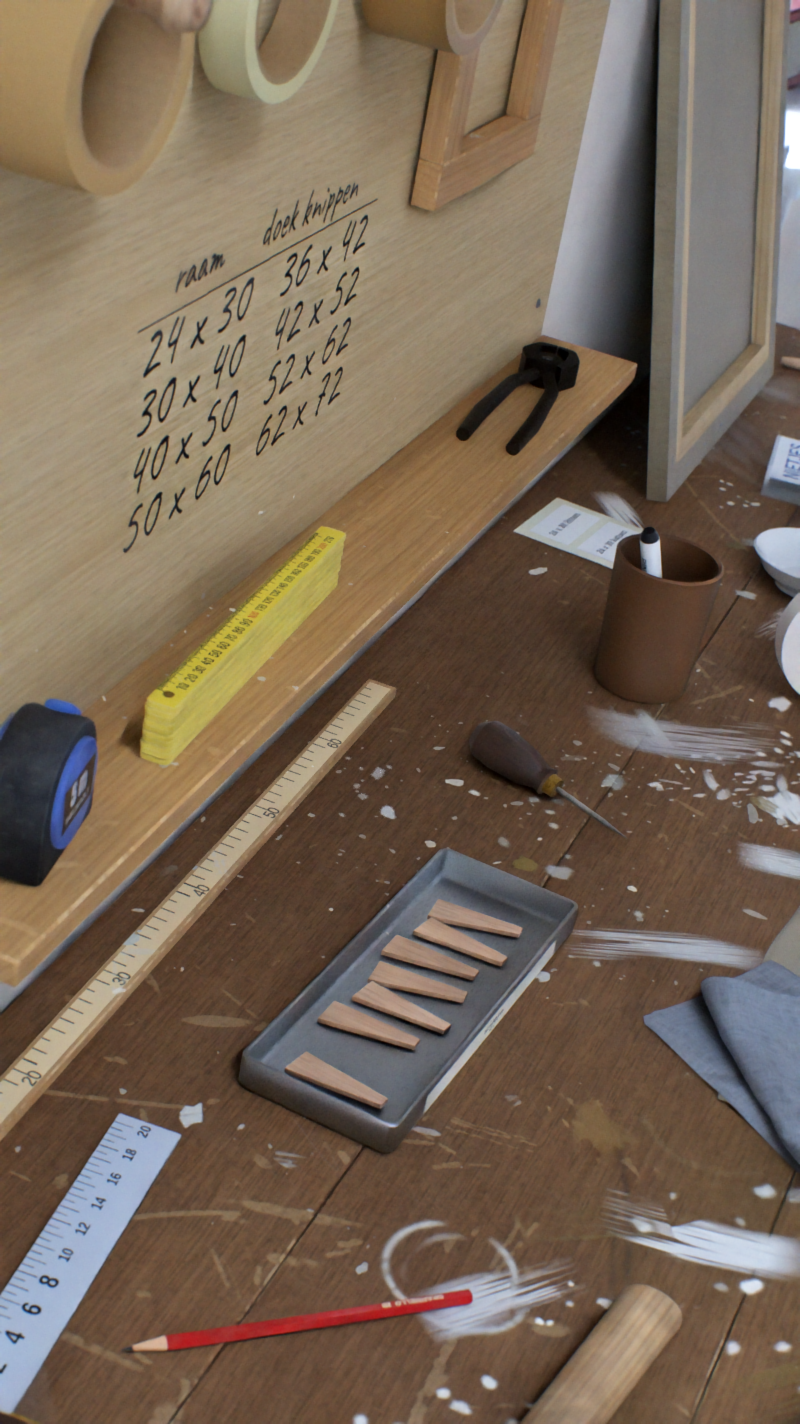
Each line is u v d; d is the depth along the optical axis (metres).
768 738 1.545
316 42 0.984
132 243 0.947
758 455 2.005
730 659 1.640
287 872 1.305
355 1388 0.964
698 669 1.618
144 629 1.118
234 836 1.314
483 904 1.305
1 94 0.764
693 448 1.925
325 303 1.199
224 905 1.266
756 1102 1.183
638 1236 1.081
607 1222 1.086
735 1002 1.228
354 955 1.229
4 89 0.762
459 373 1.488
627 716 1.538
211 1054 1.149
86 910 0.953
